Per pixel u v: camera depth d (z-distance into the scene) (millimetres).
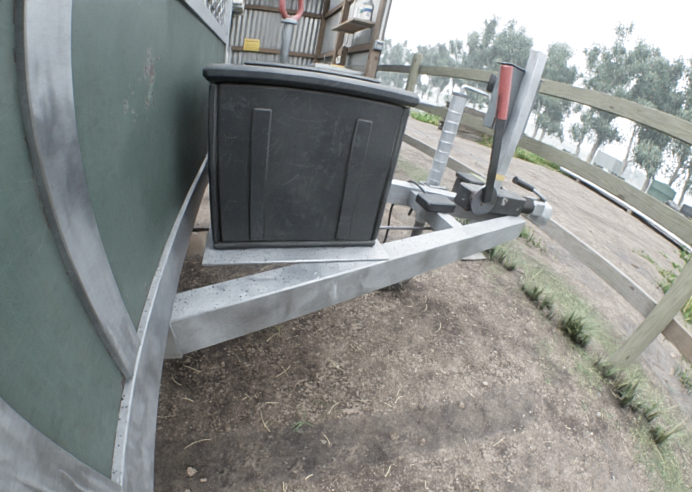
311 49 3835
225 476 528
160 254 301
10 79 53
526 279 1443
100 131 141
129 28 142
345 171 416
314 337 938
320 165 398
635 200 923
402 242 573
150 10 166
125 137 183
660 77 20974
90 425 115
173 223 361
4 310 66
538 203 908
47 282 97
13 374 65
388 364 902
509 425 765
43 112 76
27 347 77
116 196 179
